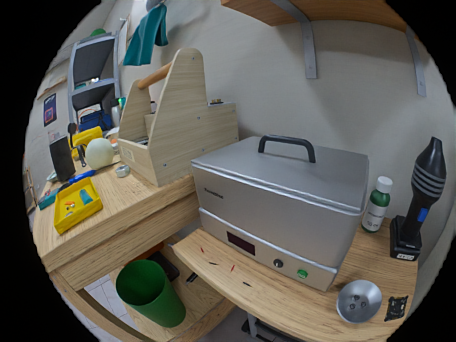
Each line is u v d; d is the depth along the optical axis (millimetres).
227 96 387
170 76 217
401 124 184
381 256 174
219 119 312
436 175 105
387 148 214
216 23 318
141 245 248
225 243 246
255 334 491
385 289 125
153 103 461
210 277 191
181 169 272
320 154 206
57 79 1336
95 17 840
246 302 158
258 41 284
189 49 224
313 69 244
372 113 213
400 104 174
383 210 197
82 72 996
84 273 156
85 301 139
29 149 1102
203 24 340
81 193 196
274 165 184
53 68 1083
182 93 241
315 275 148
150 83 336
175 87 229
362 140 240
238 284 181
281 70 284
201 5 314
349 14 141
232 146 259
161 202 245
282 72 285
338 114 252
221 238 237
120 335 182
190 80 245
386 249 181
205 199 223
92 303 163
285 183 147
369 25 145
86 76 1159
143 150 238
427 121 145
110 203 208
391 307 94
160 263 742
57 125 1803
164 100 221
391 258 163
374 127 219
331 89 243
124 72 798
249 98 352
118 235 213
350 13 137
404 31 91
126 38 605
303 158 197
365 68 191
